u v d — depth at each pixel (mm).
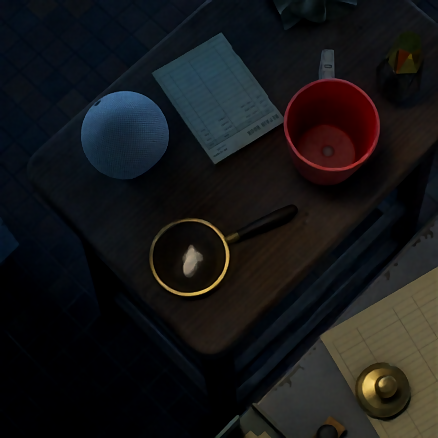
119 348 1987
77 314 2009
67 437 1938
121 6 2208
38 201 2081
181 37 1271
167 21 2194
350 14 1275
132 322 1806
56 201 1212
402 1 1279
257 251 1187
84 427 1943
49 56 2177
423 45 1260
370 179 1209
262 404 1214
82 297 2019
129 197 1210
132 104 1143
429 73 1248
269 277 1178
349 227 1199
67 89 2153
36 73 2166
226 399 1621
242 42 1267
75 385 1968
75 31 2193
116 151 1135
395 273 1257
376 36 1265
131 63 2167
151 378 1969
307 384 1220
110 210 1206
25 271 2038
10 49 2185
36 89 2155
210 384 1537
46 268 2039
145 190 1212
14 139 2122
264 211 1201
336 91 1159
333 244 1196
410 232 1817
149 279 1180
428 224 1278
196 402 1953
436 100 1237
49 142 1235
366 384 1200
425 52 1257
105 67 2166
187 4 2205
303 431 1203
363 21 1271
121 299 1794
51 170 1223
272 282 1176
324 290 1620
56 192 1214
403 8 1276
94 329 2000
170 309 1169
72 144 1232
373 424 1202
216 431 1919
